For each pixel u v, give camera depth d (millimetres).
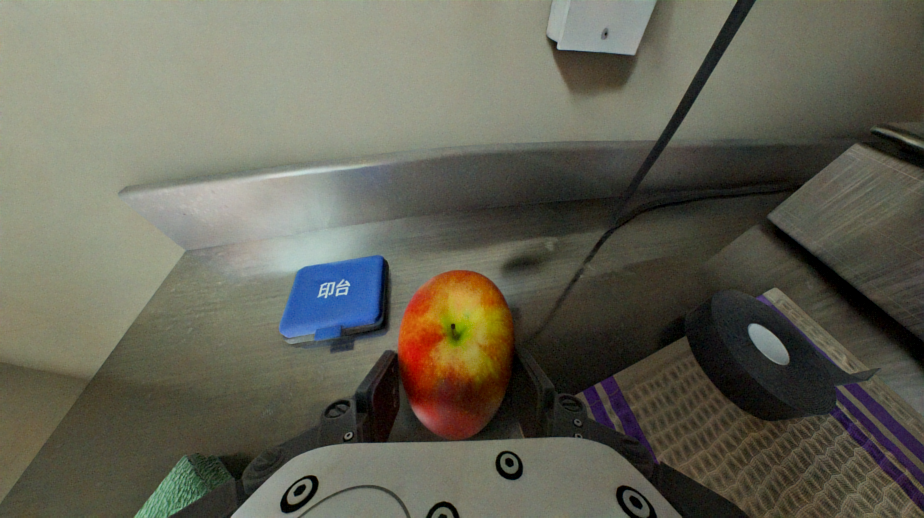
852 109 269
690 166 263
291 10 129
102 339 302
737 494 116
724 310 154
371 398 80
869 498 114
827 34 195
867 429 134
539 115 209
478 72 175
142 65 129
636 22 140
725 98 227
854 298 200
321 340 163
